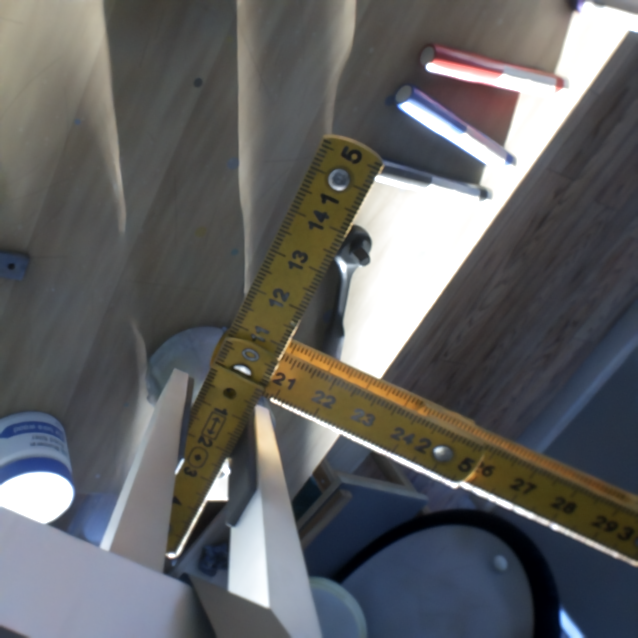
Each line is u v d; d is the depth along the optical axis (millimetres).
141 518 108
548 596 1482
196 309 522
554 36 489
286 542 119
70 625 62
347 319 583
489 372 2246
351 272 528
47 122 404
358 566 1862
